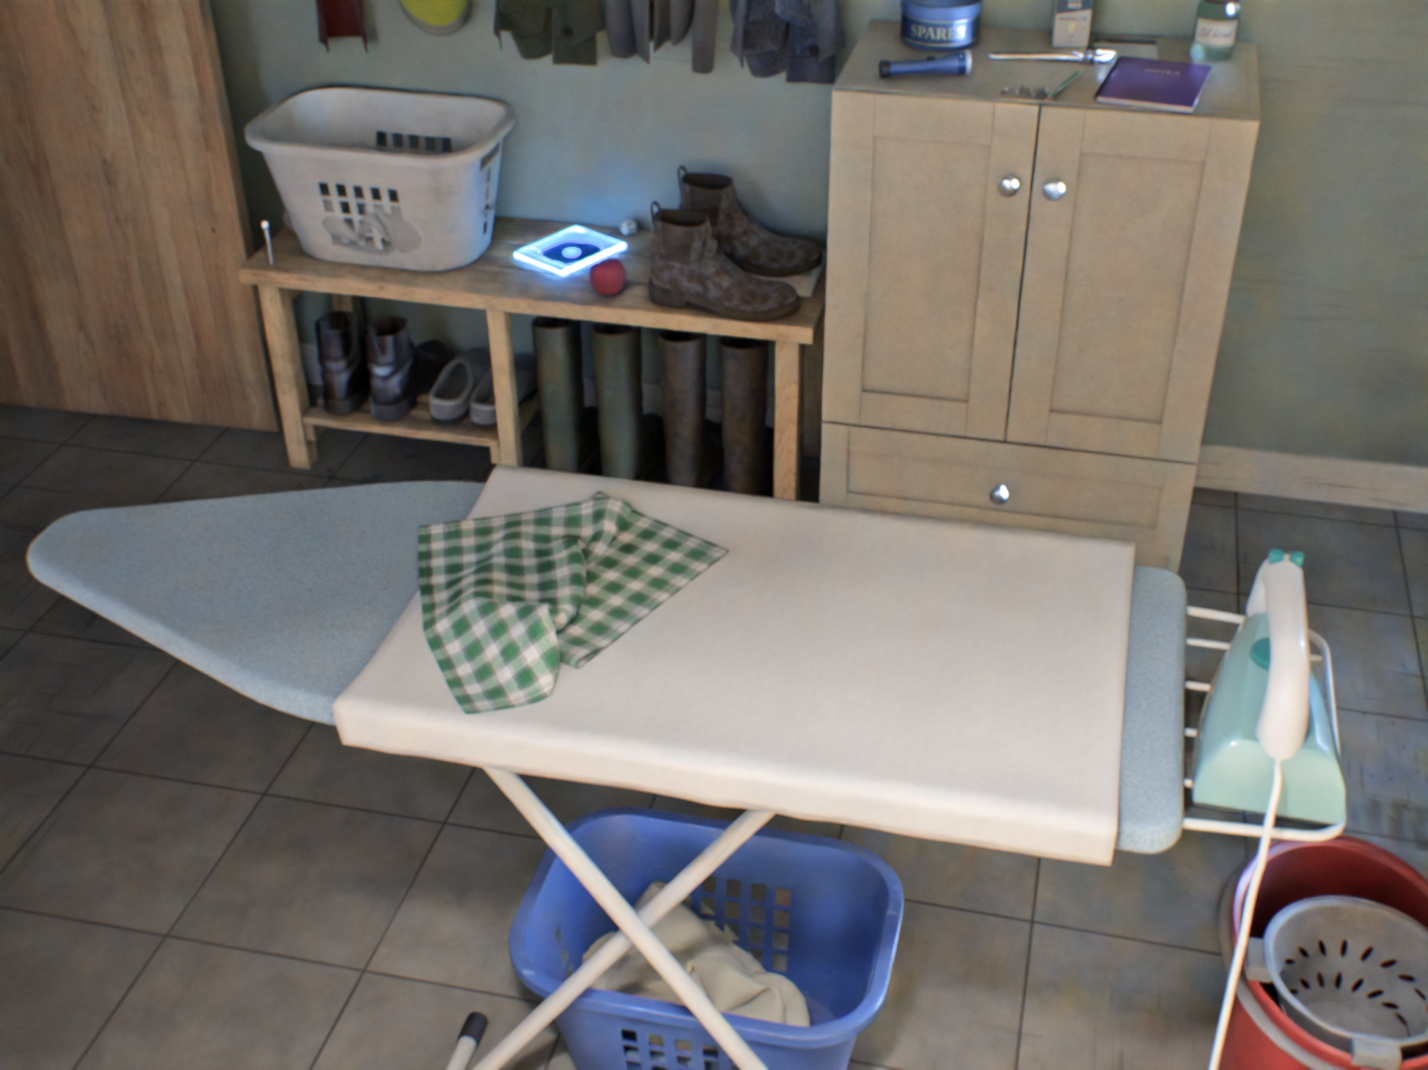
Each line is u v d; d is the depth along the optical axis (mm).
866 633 1539
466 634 1511
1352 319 3156
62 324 3519
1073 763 1391
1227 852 2545
